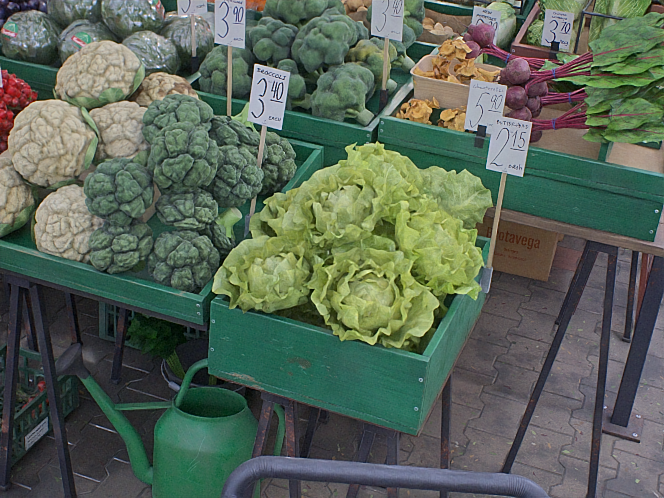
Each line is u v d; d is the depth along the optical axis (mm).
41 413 2751
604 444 2998
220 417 2458
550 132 2591
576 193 2393
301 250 2018
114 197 2031
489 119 2388
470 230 2302
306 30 2629
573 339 3526
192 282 2059
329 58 2574
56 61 2948
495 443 2955
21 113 2177
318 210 1984
